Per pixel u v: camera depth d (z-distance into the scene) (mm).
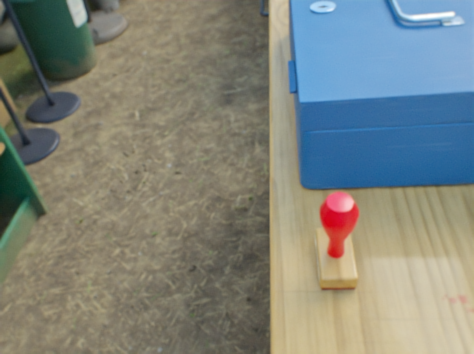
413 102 298
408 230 324
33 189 1604
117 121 2096
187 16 2905
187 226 1565
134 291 1390
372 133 317
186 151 1876
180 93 2221
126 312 1339
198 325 1282
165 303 1347
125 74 2422
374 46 347
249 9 2882
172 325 1291
